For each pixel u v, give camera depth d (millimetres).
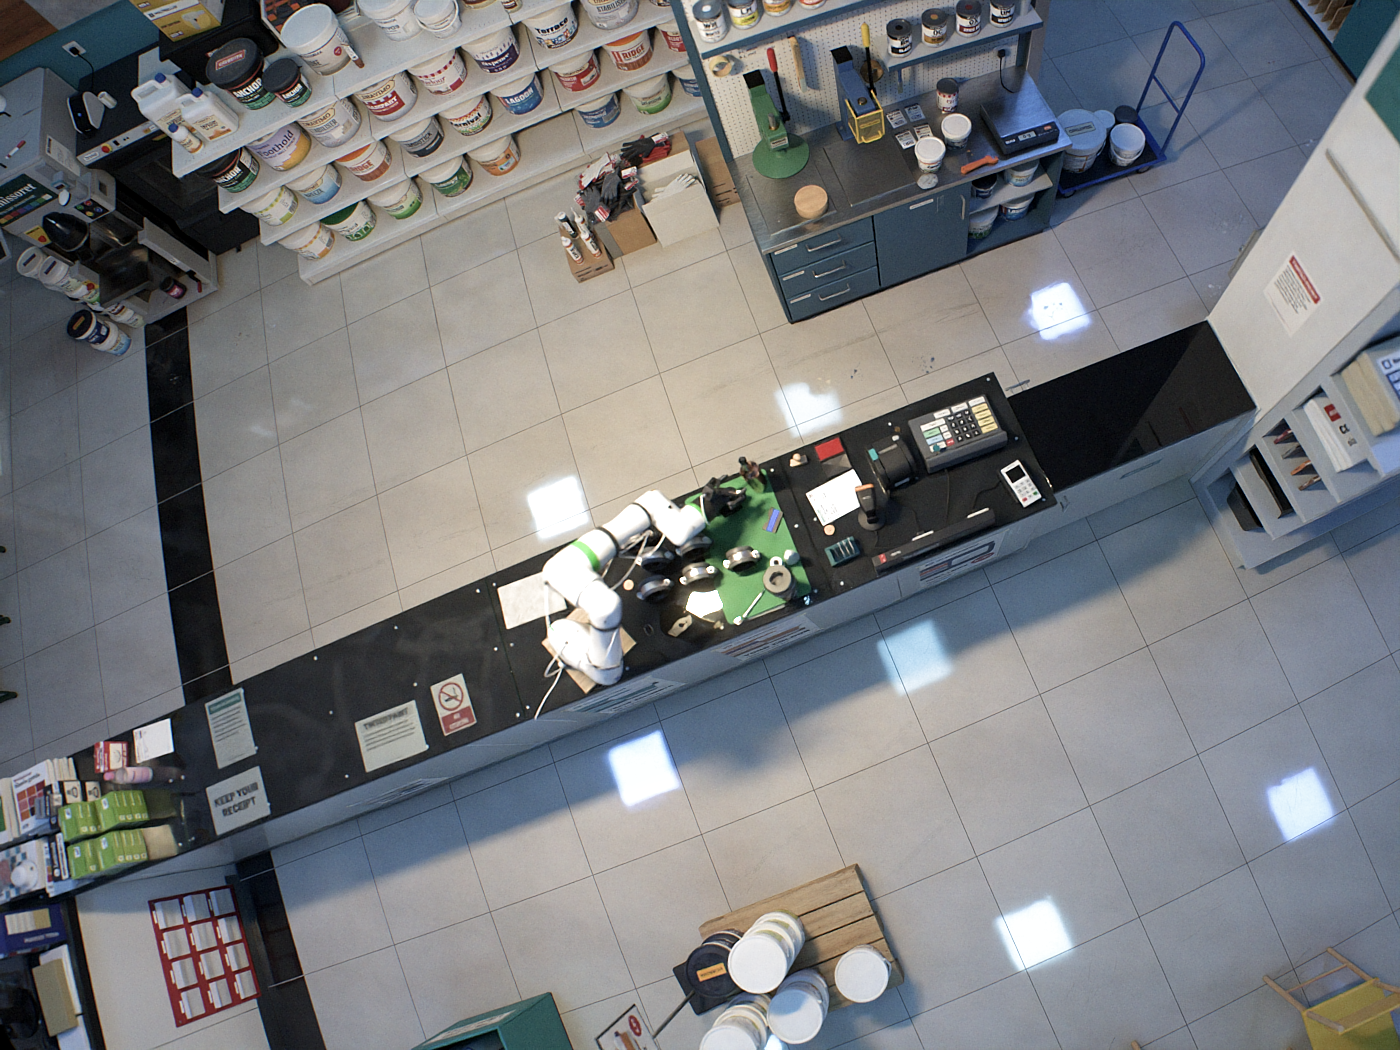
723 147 3738
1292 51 5117
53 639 4075
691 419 4415
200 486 4333
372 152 4141
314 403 4467
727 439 4383
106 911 2937
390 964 3644
